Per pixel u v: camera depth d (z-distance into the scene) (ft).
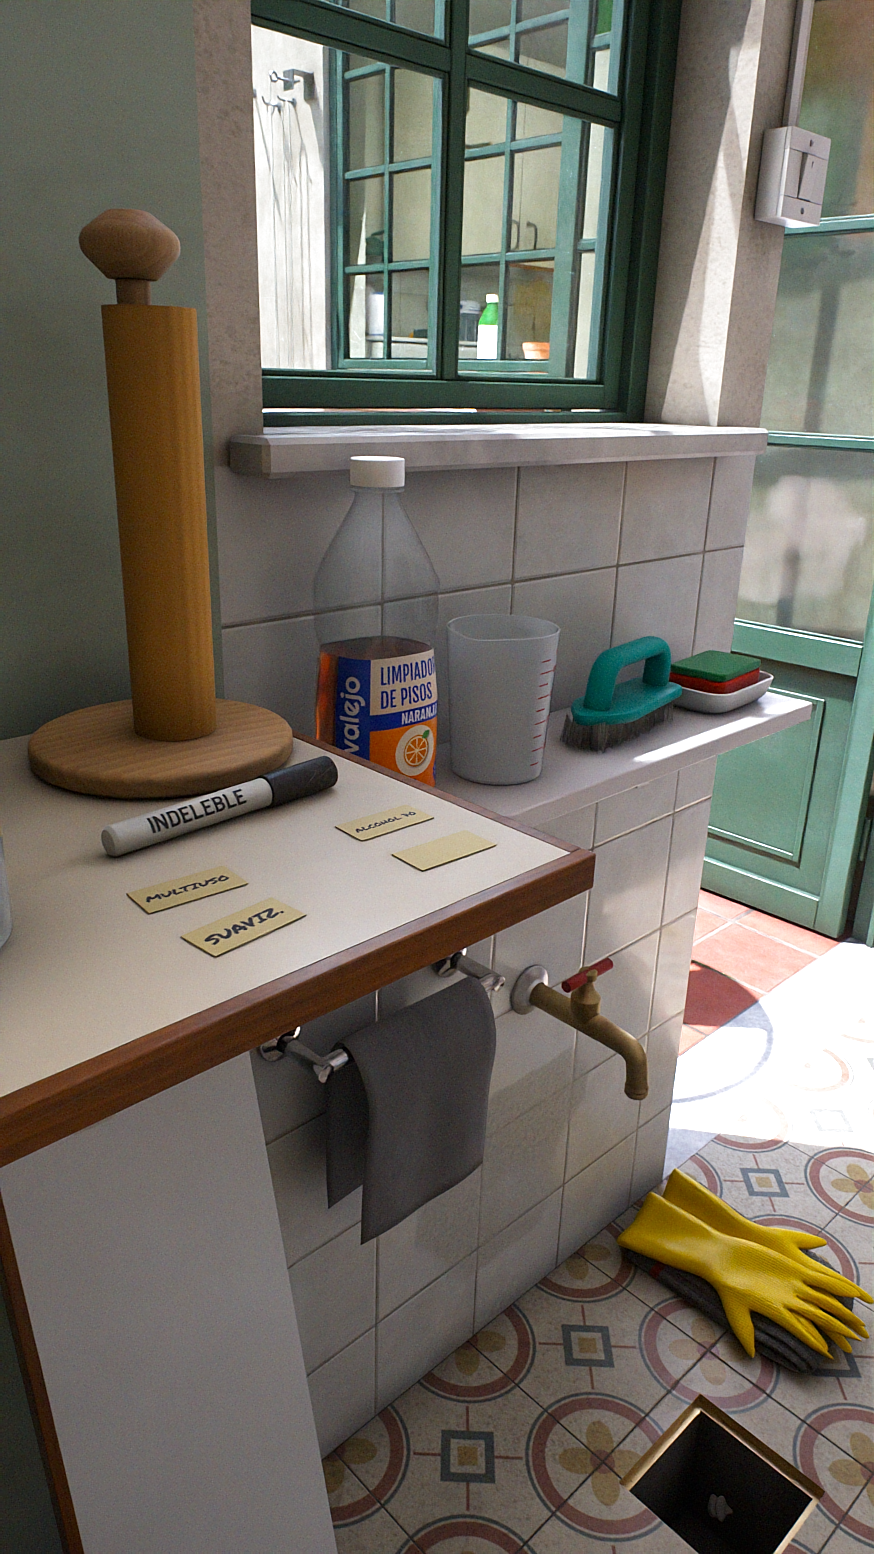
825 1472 3.581
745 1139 5.160
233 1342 2.606
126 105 1.937
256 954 1.314
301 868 1.547
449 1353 3.973
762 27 3.123
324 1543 2.838
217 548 2.325
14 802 1.753
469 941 1.458
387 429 2.697
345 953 1.320
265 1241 2.655
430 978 3.269
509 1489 3.498
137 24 1.911
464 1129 3.081
